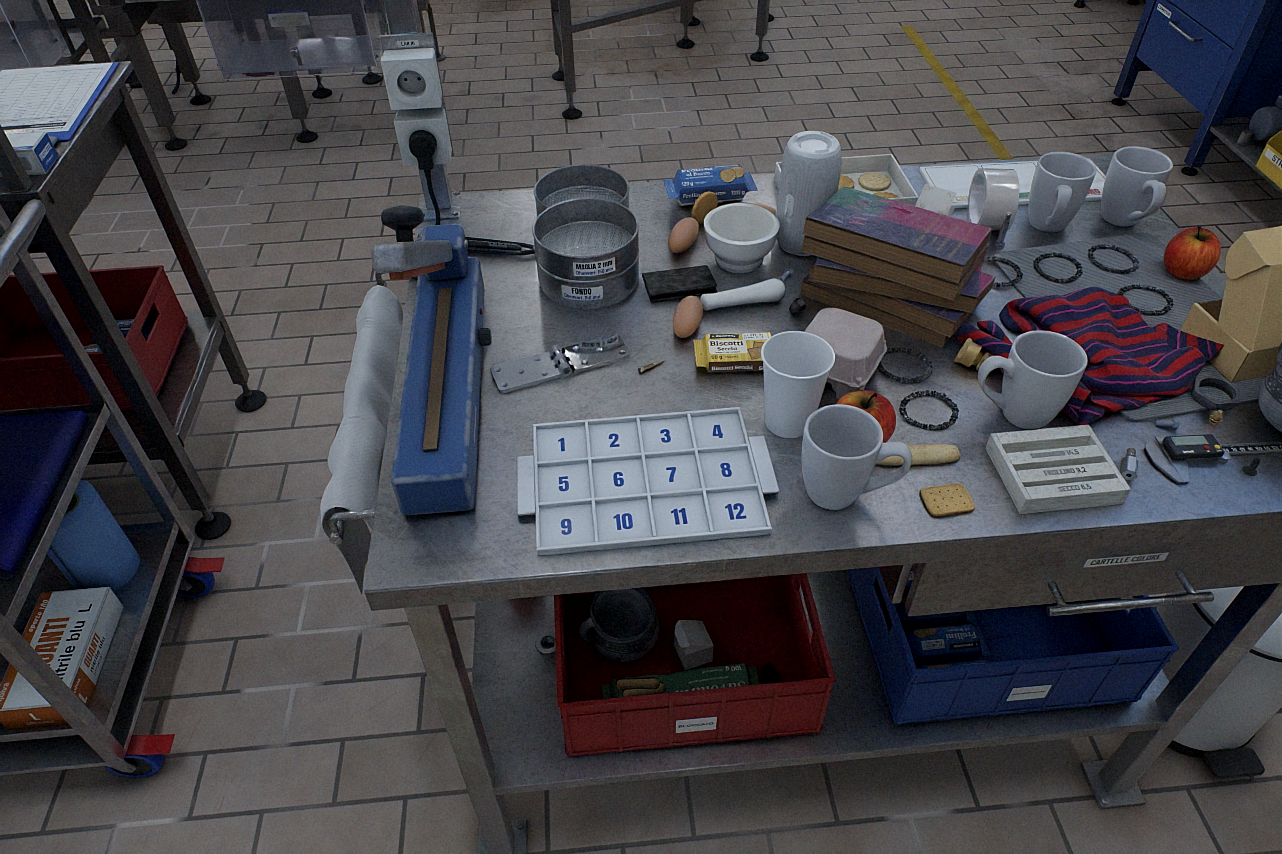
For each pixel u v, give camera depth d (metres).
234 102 3.679
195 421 2.375
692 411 1.139
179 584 1.850
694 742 1.418
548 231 1.349
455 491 1.007
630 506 1.041
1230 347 1.160
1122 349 1.212
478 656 1.556
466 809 1.651
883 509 1.037
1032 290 1.316
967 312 1.229
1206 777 1.673
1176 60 3.180
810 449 0.978
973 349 1.185
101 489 2.212
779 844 1.600
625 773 1.407
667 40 4.050
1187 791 1.655
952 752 1.713
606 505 1.042
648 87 3.720
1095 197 1.486
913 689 1.364
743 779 1.682
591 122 3.513
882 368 1.202
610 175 1.494
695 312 1.245
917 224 1.237
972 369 1.204
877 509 1.038
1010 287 1.329
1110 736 1.731
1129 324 1.254
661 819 1.633
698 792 1.667
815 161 1.271
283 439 2.323
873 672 1.523
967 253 1.176
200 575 1.931
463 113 3.581
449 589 0.982
